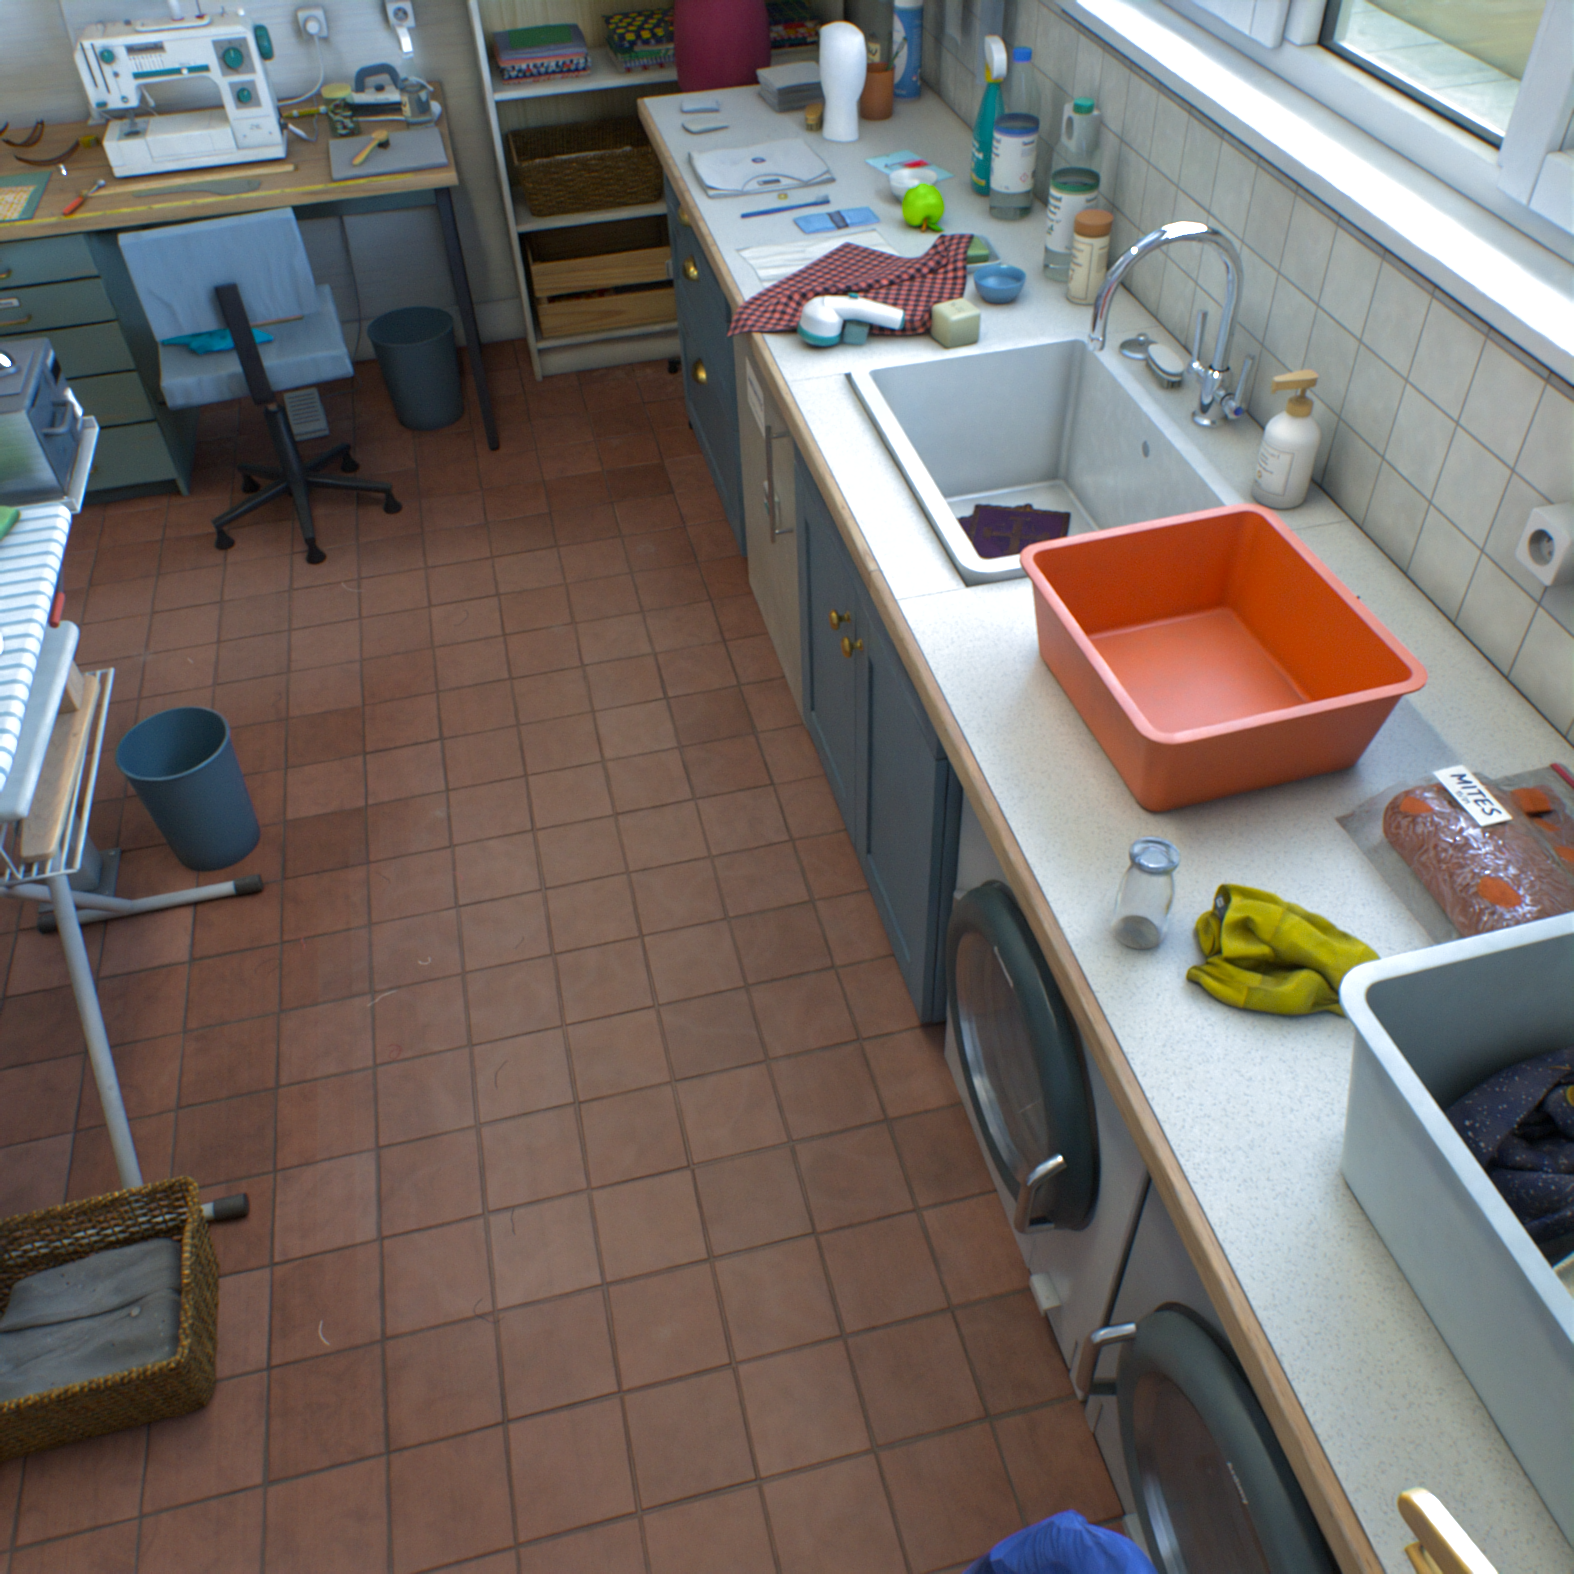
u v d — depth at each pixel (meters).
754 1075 2.318
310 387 4.101
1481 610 1.632
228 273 2.927
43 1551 1.824
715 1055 2.349
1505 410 1.529
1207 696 1.601
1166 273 2.227
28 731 1.836
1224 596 1.707
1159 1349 1.387
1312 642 1.572
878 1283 2.049
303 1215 2.160
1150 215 2.242
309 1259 2.107
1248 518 1.646
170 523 3.596
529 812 2.784
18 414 1.931
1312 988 1.261
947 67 3.014
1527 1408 0.953
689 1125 2.253
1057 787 1.507
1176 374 2.101
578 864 2.677
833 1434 1.895
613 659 3.129
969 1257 2.073
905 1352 1.974
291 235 2.917
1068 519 2.304
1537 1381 0.927
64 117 3.602
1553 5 1.485
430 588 3.349
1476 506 1.606
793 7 3.698
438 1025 2.413
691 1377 1.960
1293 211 1.851
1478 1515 0.972
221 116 3.318
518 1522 1.829
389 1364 1.986
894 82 3.063
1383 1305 1.082
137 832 2.781
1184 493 1.972
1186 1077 1.237
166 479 3.636
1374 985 1.038
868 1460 1.870
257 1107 2.305
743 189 2.736
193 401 3.132
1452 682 1.610
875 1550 1.790
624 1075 2.325
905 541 1.853
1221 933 1.300
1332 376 1.836
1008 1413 1.911
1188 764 1.411
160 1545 1.824
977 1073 1.961
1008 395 2.257
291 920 2.599
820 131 2.966
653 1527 1.818
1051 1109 1.600
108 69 3.137
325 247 3.977
